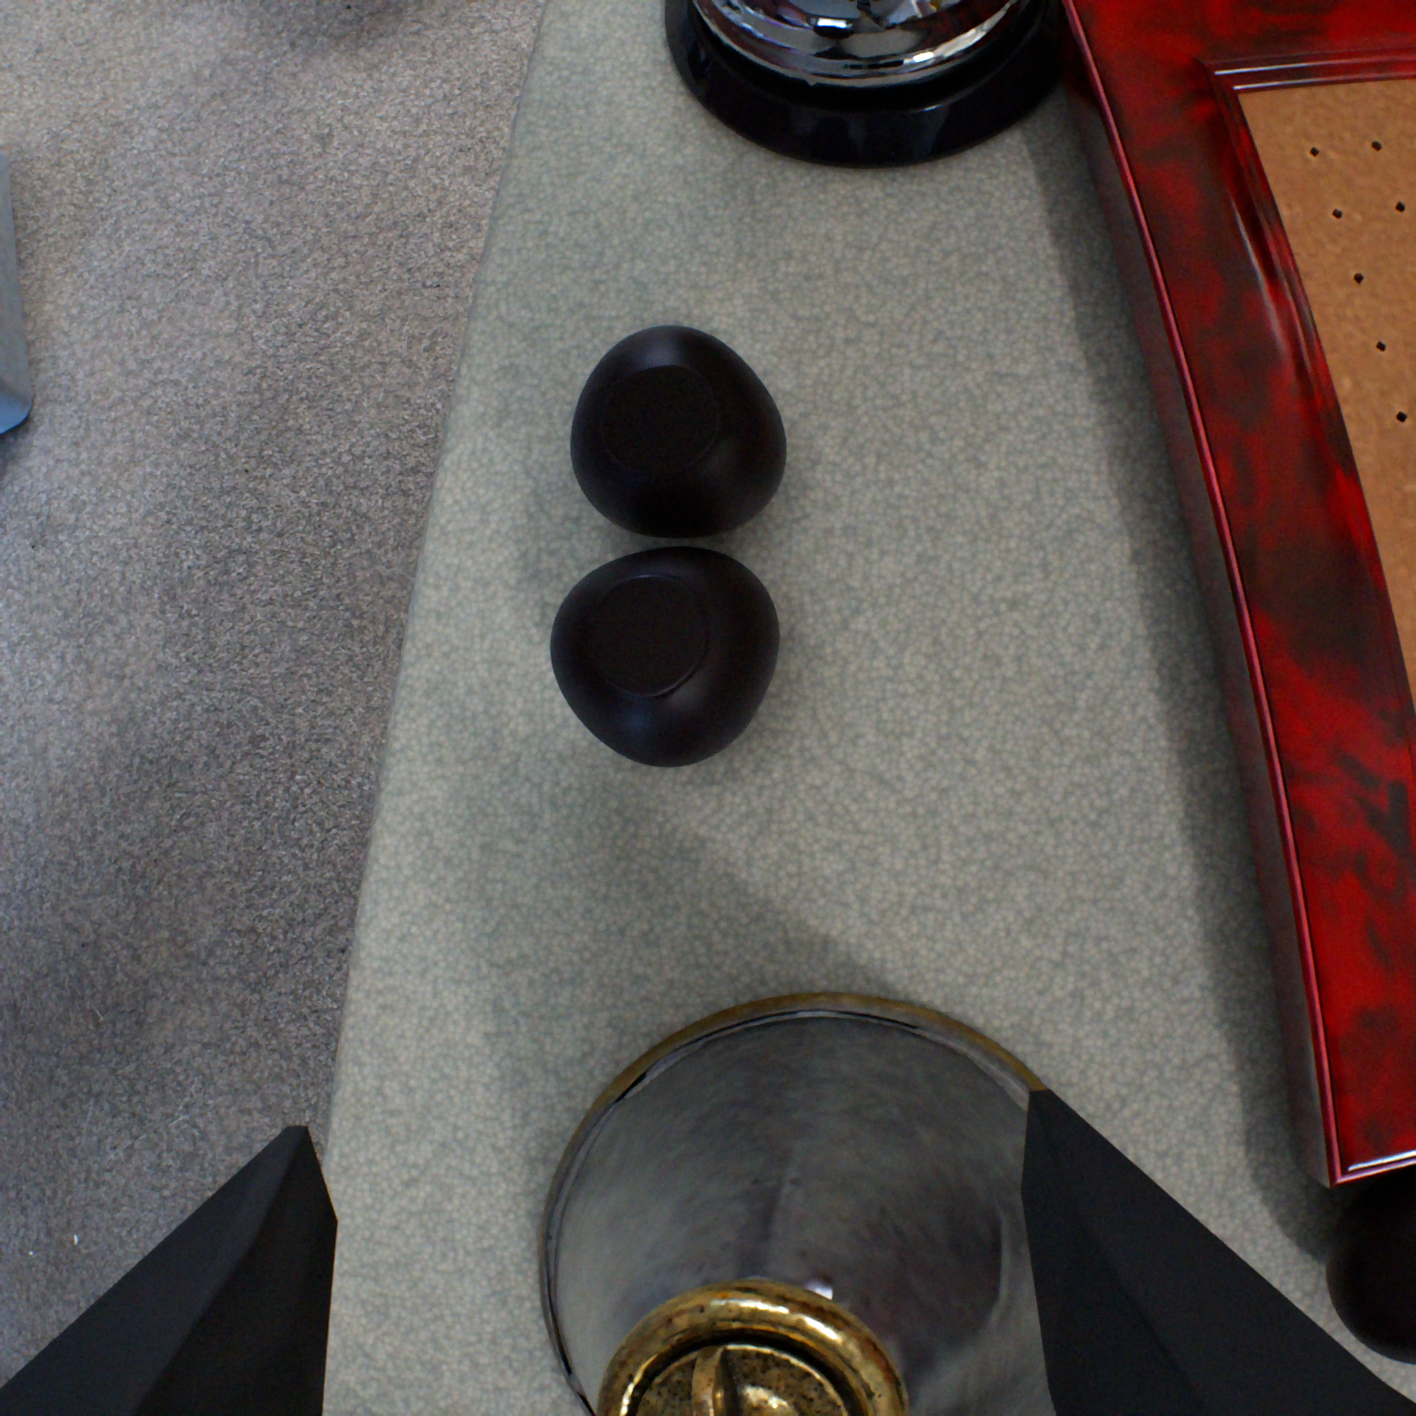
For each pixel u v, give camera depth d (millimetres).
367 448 1299
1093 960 240
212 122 1401
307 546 1293
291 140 1377
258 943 1241
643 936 253
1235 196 225
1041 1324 95
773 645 234
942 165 267
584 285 276
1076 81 247
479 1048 255
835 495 260
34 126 1455
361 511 1289
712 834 254
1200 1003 235
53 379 1382
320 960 1228
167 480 1333
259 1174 94
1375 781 207
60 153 1438
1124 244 243
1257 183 227
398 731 268
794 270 269
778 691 256
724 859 253
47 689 1322
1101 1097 235
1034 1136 98
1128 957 239
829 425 263
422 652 269
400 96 1362
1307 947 206
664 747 230
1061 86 266
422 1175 253
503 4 1361
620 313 273
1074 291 259
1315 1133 208
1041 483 254
